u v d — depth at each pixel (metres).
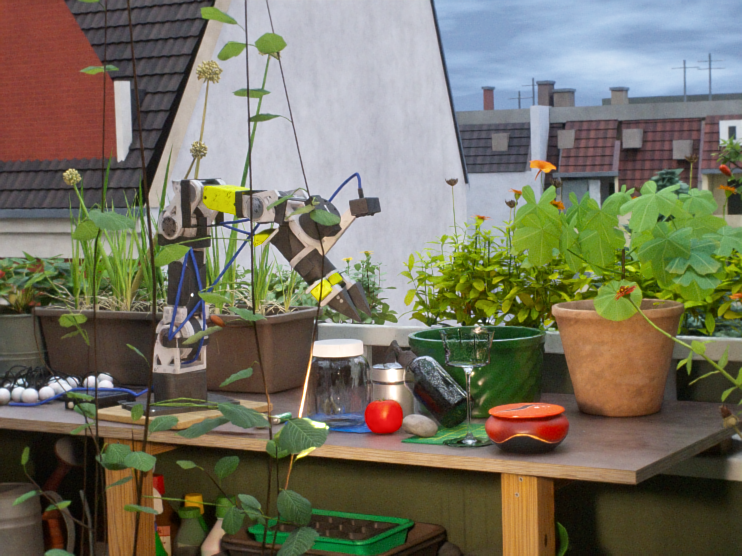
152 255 1.602
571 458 2.326
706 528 2.646
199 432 1.564
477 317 3.200
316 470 3.056
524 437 2.341
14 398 3.009
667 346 2.669
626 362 2.641
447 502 2.907
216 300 1.638
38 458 3.441
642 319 2.618
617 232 2.614
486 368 2.686
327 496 3.047
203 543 2.913
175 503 3.248
